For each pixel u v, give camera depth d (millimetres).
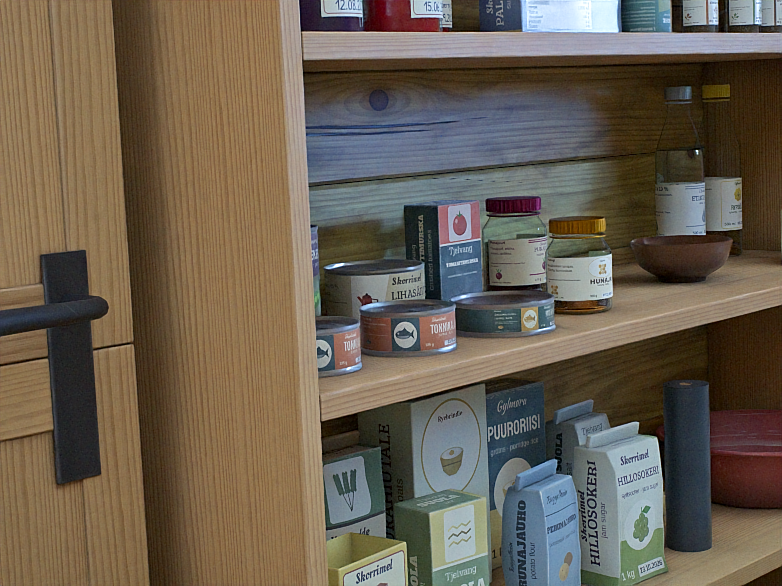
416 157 1761
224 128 1239
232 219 1246
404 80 1740
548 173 1944
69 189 1225
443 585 1465
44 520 1229
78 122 1228
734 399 2219
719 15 2100
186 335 1303
